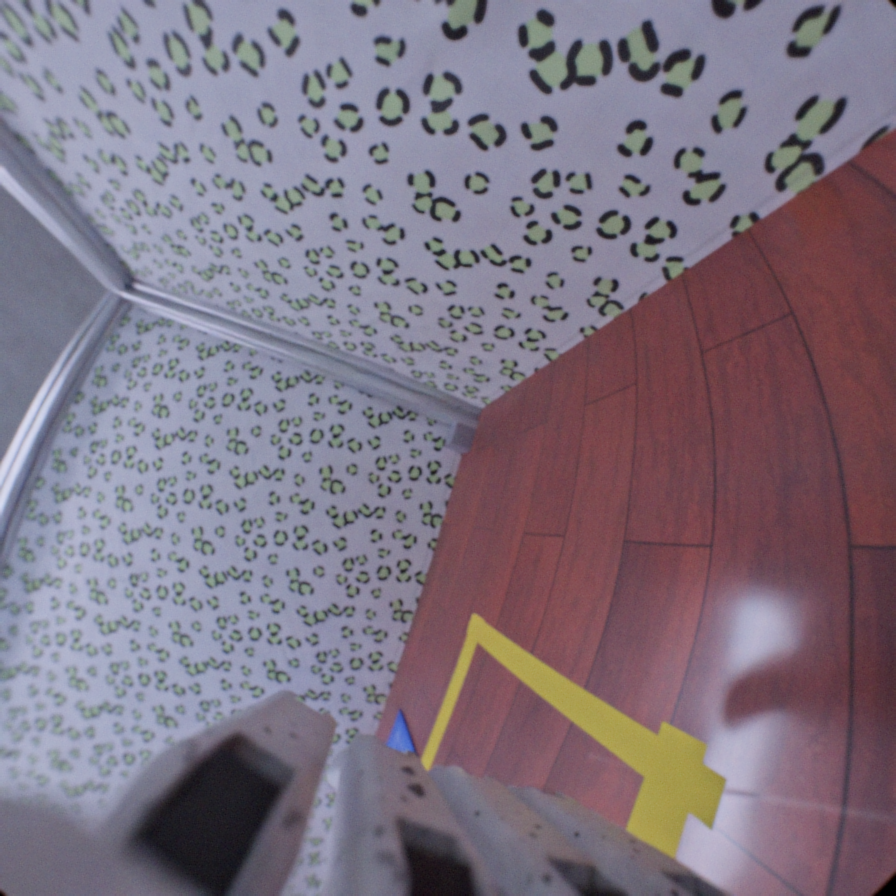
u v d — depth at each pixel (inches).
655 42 2.21
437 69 3.65
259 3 2.44
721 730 2.32
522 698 6.52
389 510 18.33
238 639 13.35
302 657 14.40
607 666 4.88
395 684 15.05
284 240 9.73
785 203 3.28
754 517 3.40
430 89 4.09
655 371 6.89
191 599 12.91
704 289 5.52
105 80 3.21
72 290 27.24
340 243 9.60
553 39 2.69
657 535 5.35
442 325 13.17
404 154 5.87
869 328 2.04
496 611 9.86
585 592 6.63
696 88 2.53
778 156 2.71
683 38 2.00
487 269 9.38
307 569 15.93
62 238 7.98
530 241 7.72
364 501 17.96
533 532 9.95
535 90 3.66
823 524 2.30
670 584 4.53
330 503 17.27
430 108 4.53
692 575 4.16
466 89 3.97
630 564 5.73
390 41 3.19
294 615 14.96
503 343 13.12
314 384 18.40
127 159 5.60
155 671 10.72
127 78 3.30
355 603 16.36
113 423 12.99
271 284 12.73
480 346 13.87
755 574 3.03
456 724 8.30
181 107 4.29
